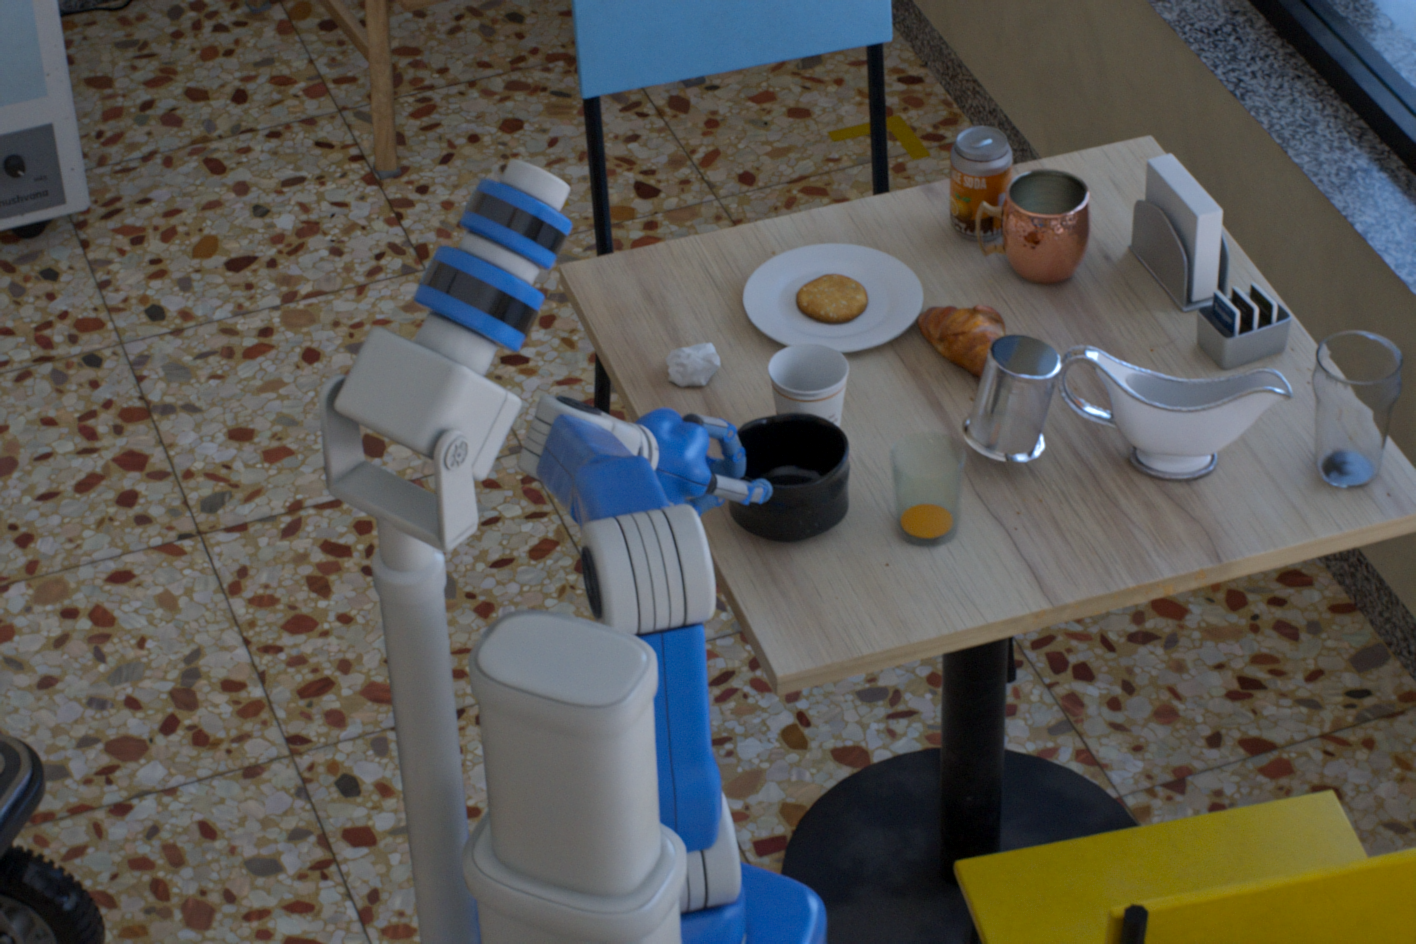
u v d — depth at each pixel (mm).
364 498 2720
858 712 4313
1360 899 2972
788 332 3669
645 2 4113
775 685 3286
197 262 5089
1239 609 4441
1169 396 3498
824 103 5368
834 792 4187
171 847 4161
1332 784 4191
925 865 4071
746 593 3370
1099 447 3528
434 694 2819
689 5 4132
